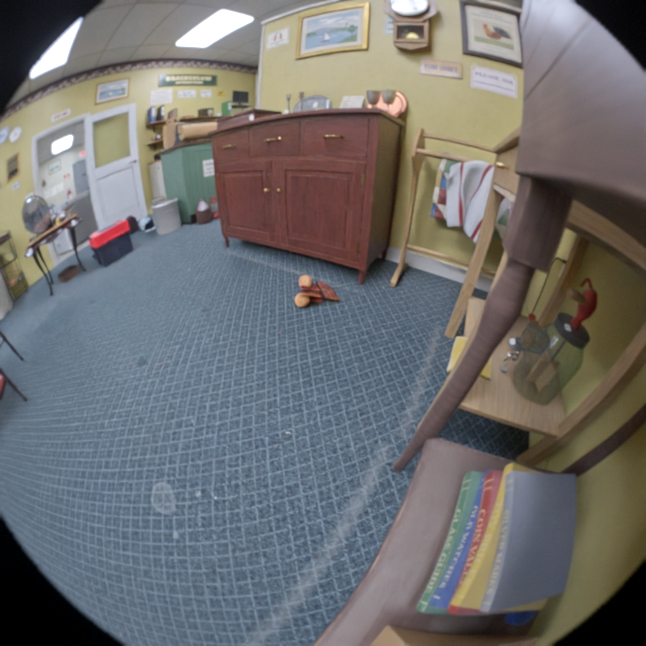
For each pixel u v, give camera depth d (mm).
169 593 190
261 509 467
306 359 893
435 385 811
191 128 1738
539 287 962
